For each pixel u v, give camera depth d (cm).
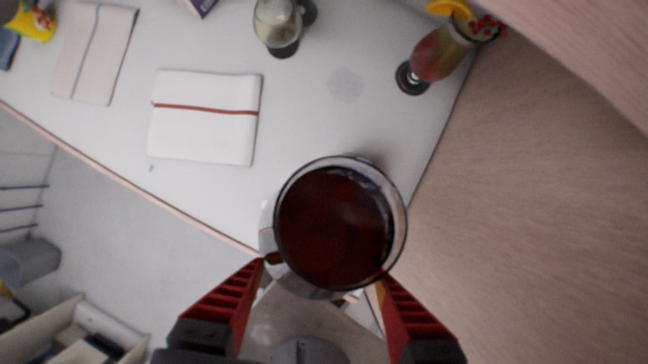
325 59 51.4
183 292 140.8
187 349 10.2
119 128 50.2
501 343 18.7
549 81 26.7
